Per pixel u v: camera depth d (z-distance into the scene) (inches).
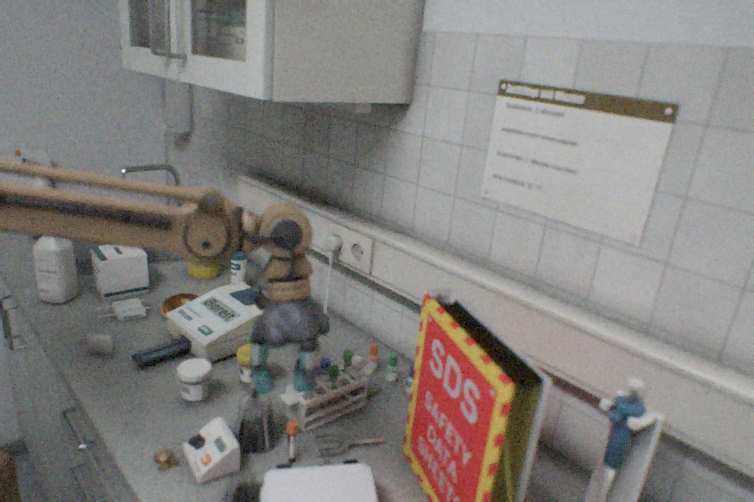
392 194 46.19
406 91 42.00
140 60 47.32
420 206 44.02
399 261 43.77
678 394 29.24
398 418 40.15
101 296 53.81
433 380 31.81
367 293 50.92
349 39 36.87
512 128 36.44
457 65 38.98
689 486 31.78
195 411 38.77
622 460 29.67
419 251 42.19
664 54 28.91
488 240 39.58
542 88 34.34
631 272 32.22
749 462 27.21
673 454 32.16
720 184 28.00
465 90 38.84
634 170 31.01
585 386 33.32
